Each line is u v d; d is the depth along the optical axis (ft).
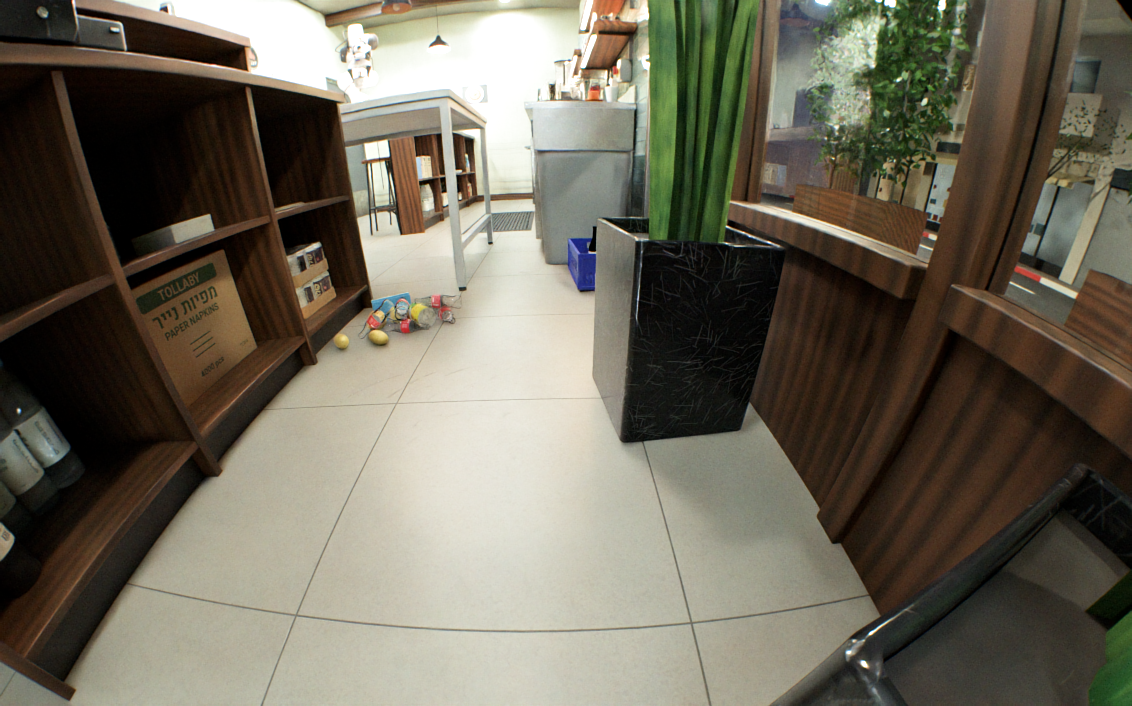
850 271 1.648
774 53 2.265
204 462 2.442
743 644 1.608
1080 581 0.410
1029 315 0.862
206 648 1.501
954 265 1.110
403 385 3.530
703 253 2.043
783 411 2.678
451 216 5.103
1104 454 0.629
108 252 1.482
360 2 10.717
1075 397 0.652
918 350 1.364
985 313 0.944
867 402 1.796
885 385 1.589
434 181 12.274
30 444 1.578
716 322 2.315
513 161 18.246
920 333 1.342
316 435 2.943
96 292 1.592
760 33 2.179
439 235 10.440
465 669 1.567
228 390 2.888
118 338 1.793
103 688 1.201
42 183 1.140
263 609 1.723
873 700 0.286
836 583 1.806
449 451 2.766
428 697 1.457
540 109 5.953
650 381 2.515
